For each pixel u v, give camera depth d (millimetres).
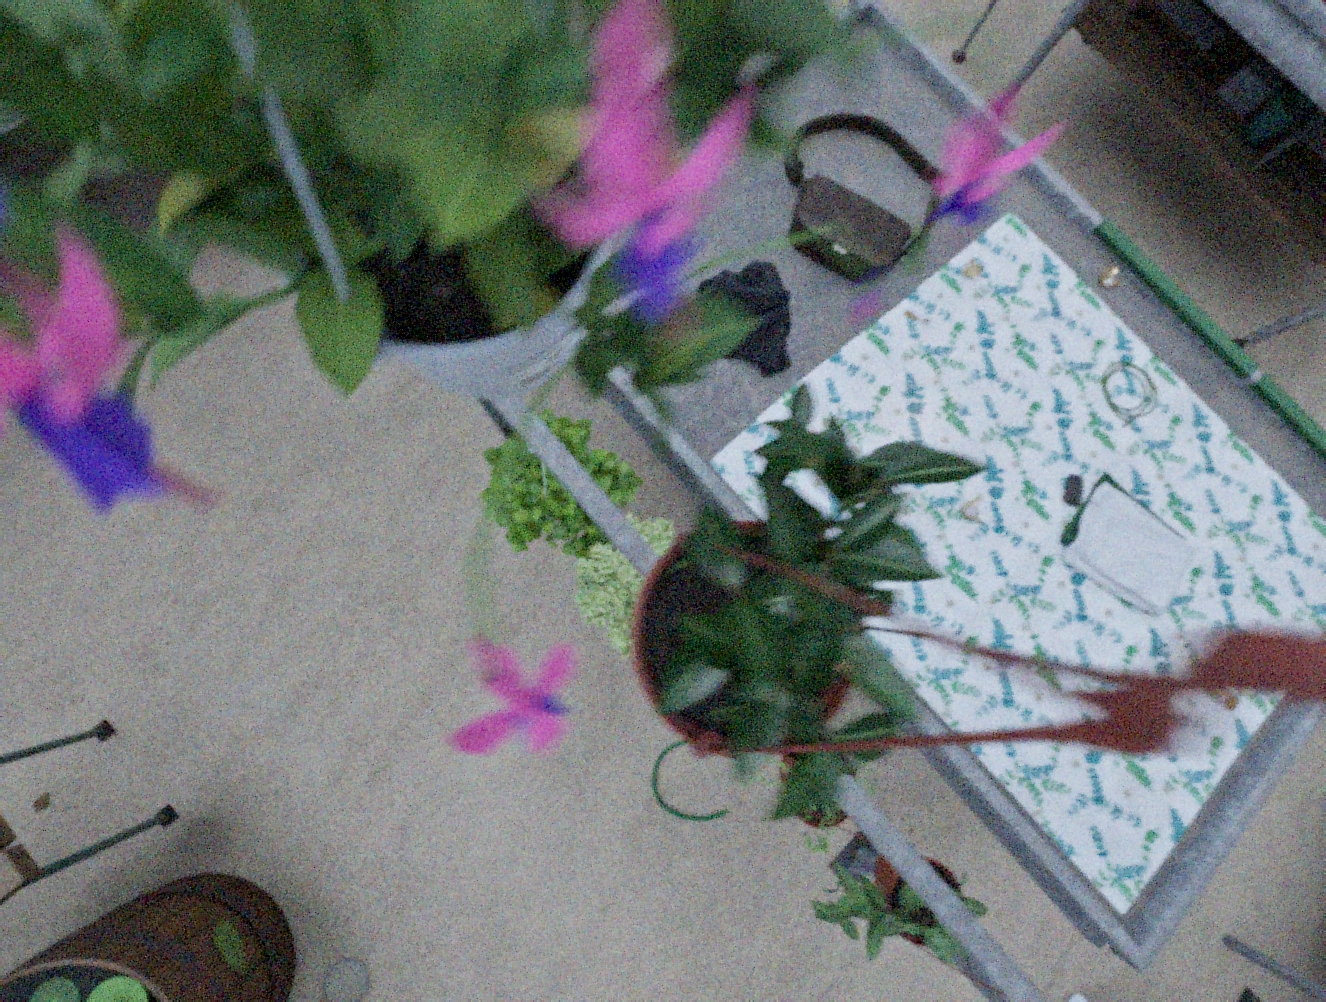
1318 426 1123
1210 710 1015
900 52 1243
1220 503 1104
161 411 1608
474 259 152
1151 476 1099
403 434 1670
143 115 137
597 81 102
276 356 1675
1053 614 1019
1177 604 1048
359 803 1467
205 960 1153
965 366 1102
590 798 1529
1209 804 982
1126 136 2213
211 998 1114
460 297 203
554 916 1464
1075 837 944
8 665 1442
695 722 291
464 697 1545
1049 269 1171
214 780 1441
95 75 120
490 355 195
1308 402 2053
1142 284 1176
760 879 1535
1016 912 1591
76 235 125
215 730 1464
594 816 1521
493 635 1585
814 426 1042
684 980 1467
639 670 279
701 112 129
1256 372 1137
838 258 1070
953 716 963
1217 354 1151
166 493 61
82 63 116
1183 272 2110
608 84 101
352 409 1669
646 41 58
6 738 1410
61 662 1457
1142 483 1093
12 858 1009
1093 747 78
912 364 1090
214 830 1420
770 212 1125
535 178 140
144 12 120
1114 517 1058
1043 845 905
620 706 1585
